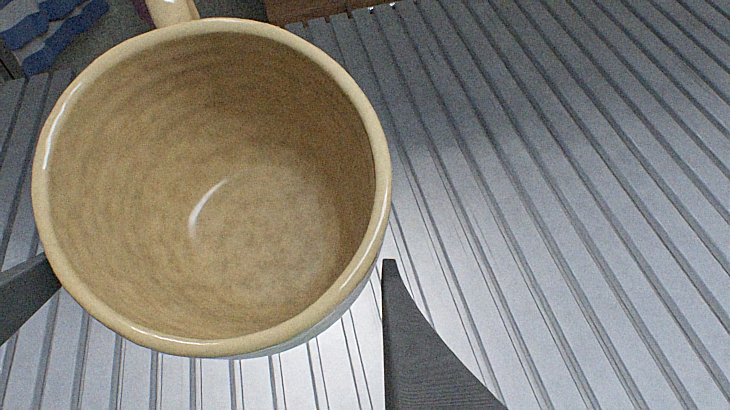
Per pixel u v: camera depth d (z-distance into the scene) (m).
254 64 0.170
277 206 0.207
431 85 0.763
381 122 0.705
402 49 0.804
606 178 0.609
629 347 0.482
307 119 0.188
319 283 0.197
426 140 0.693
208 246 0.203
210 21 0.155
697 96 0.680
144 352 0.524
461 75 0.752
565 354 0.496
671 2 0.817
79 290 0.136
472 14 0.868
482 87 0.731
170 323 0.155
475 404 0.088
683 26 0.777
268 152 0.209
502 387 0.470
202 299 0.186
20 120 0.781
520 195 0.621
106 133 0.167
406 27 0.849
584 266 0.539
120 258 0.168
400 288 0.135
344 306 0.144
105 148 0.169
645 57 0.739
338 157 0.188
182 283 0.187
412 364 0.100
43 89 0.827
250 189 0.209
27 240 0.631
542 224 0.581
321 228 0.204
